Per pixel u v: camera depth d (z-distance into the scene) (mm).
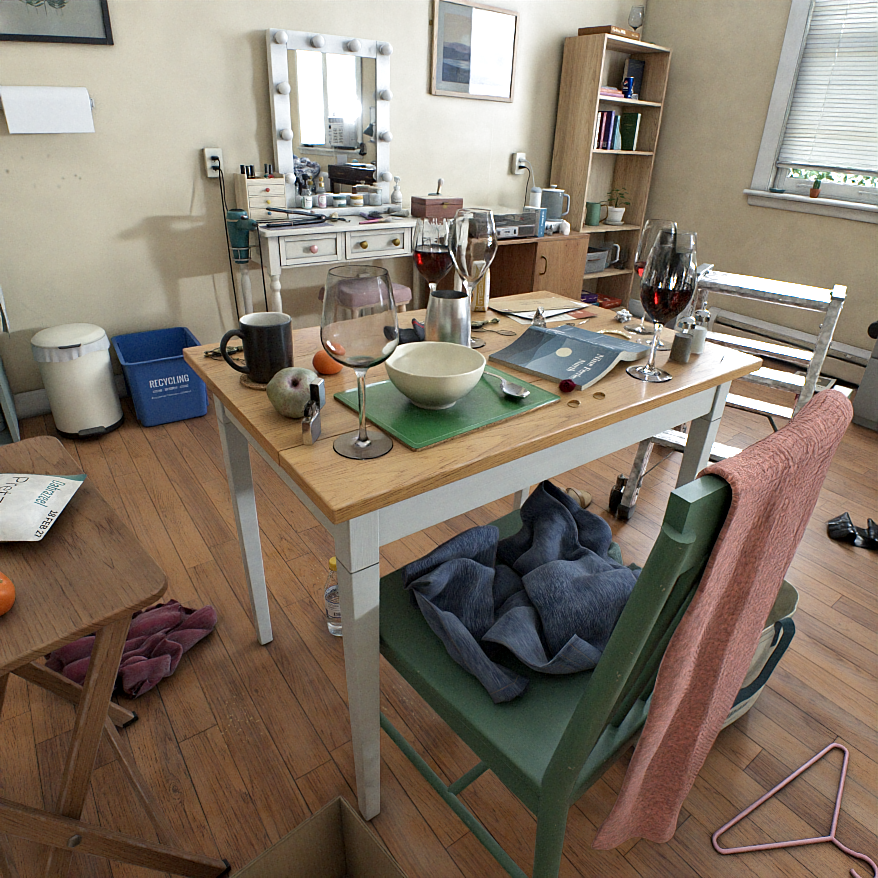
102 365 2222
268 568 1640
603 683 526
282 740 1174
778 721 1246
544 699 760
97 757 1115
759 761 1161
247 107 2446
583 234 3381
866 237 2893
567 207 3390
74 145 2139
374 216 2569
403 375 804
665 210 3774
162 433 2326
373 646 831
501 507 1955
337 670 1338
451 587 862
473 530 920
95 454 2159
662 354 1140
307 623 1463
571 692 771
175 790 1068
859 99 2768
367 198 2854
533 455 881
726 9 3129
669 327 3763
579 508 987
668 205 3748
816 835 1026
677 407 1091
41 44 1954
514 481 879
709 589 492
